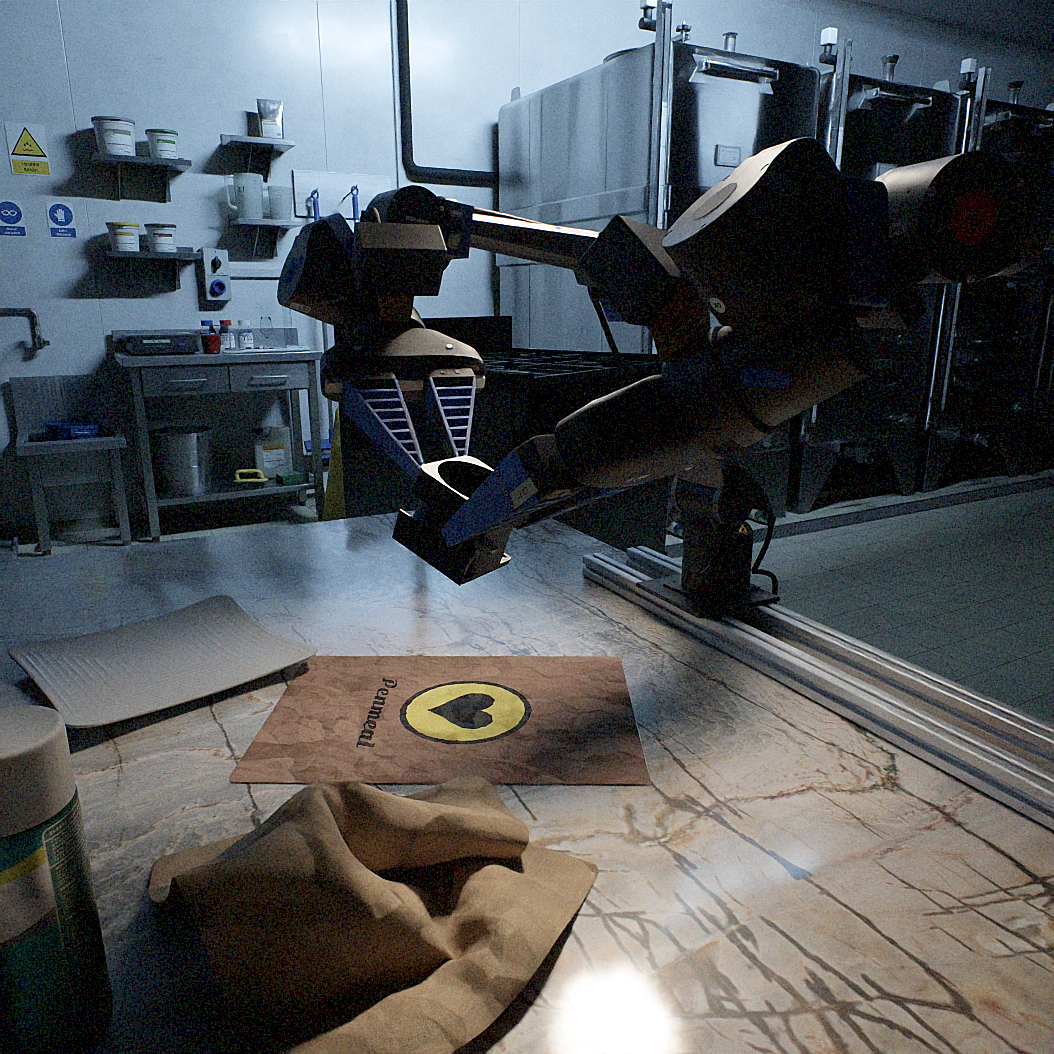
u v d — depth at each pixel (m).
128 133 3.638
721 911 0.549
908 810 0.656
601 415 0.402
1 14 3.468
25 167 3.628
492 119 4.606
